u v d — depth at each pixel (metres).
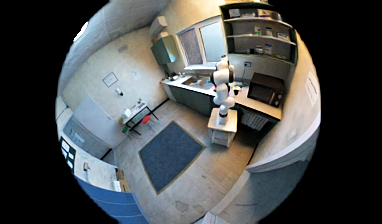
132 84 2.196
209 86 1.457
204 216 0.564
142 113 2.792
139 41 1.767
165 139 1.966
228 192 0.820
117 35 1.149
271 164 0.422
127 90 2.151
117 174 1.324
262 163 0.533
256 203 0.458
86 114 1.289
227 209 0.597
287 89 0.561
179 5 0.810
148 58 2.205
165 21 1.278
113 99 1.921
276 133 0.581
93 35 0.444
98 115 1.603
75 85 0.847
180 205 0.830
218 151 1.389
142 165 1.567
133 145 2.116
